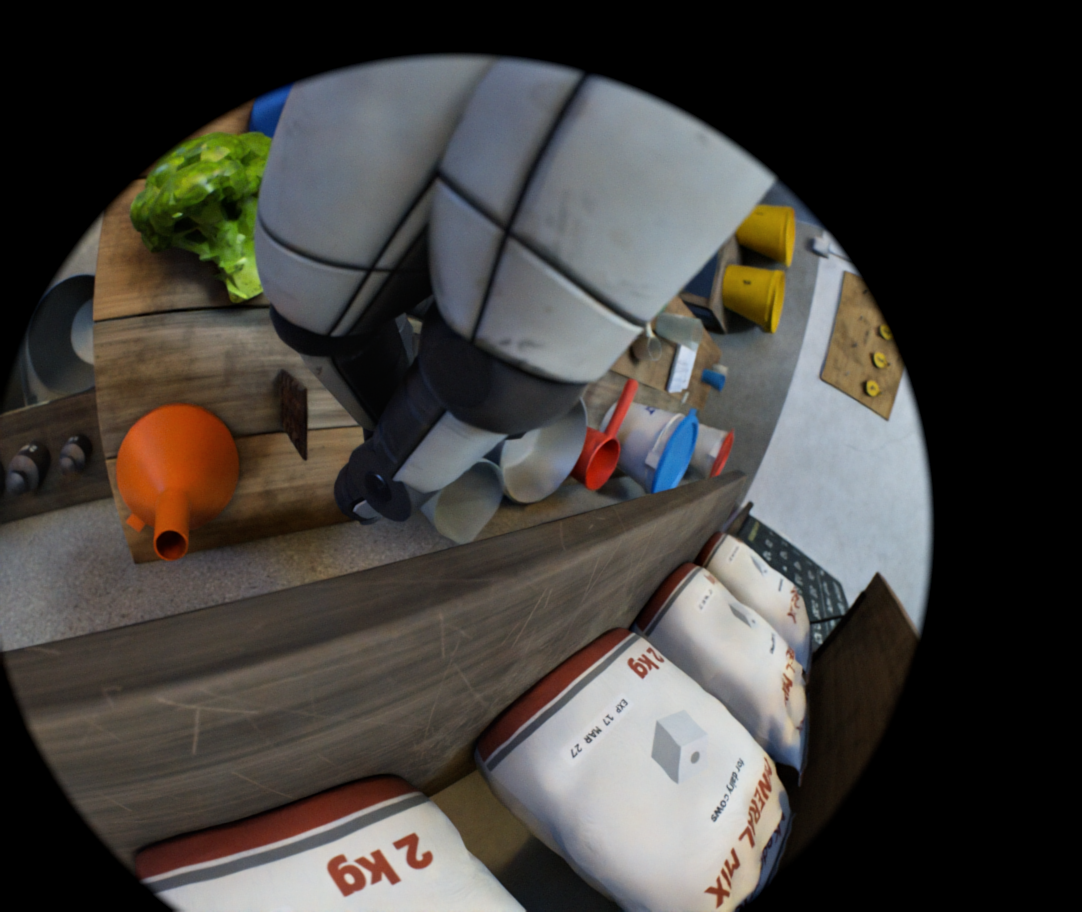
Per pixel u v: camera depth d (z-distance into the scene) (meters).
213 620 0.060
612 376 0.738
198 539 0.386
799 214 1.272
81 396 0.312
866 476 0.774
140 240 0.163
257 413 0.360
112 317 0.189
